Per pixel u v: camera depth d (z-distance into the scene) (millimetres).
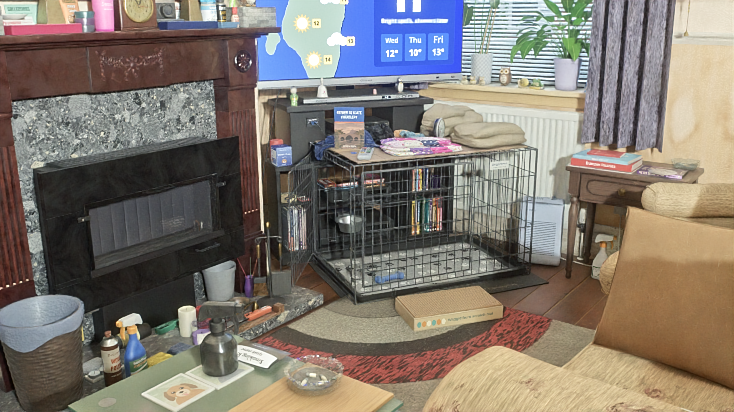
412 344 2632
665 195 2410
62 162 2284
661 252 1596
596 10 3131
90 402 1326
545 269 3416
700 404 1452
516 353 1325
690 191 2416
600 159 3058
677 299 1546
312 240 3375
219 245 2723
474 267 3387
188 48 2604
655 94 3130
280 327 2794
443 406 1224
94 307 2343
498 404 1186
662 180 2893
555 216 3375
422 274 3077
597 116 3315
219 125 2855
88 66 2278
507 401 1186
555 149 3486
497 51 3789
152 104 2598
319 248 3523
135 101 2536
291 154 3343
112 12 2247
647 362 1615
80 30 2181
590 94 3244
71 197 2209
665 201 2407
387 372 2427
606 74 3143
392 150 2993
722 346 1484
